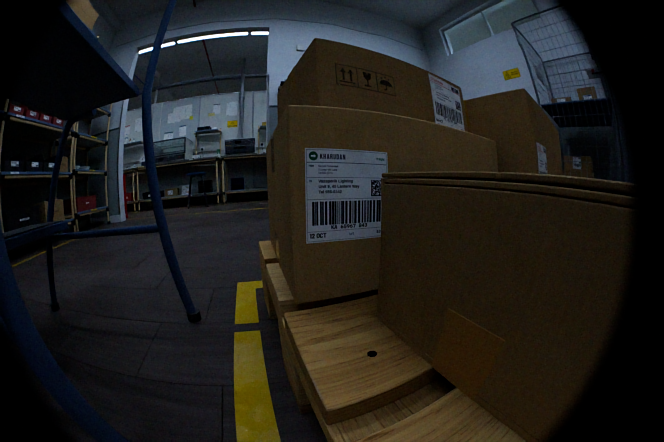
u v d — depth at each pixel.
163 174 3.831
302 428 0.186
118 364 0.224
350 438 0.091
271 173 0.383
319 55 0.234
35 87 0.094
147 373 0.233
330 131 0.222
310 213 0.227
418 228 0.146
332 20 2.286
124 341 0.291
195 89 4.898
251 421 0.191
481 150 0.283
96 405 0.119
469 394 0.083
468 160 0.276
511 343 0.066
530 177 0.063
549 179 0.053
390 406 0.114
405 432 0.074
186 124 3.813
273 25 2.131
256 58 3.910
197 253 0.917
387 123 0.236
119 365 0.223
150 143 0.353
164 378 0.235
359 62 0.251
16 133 0.446
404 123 0.241
